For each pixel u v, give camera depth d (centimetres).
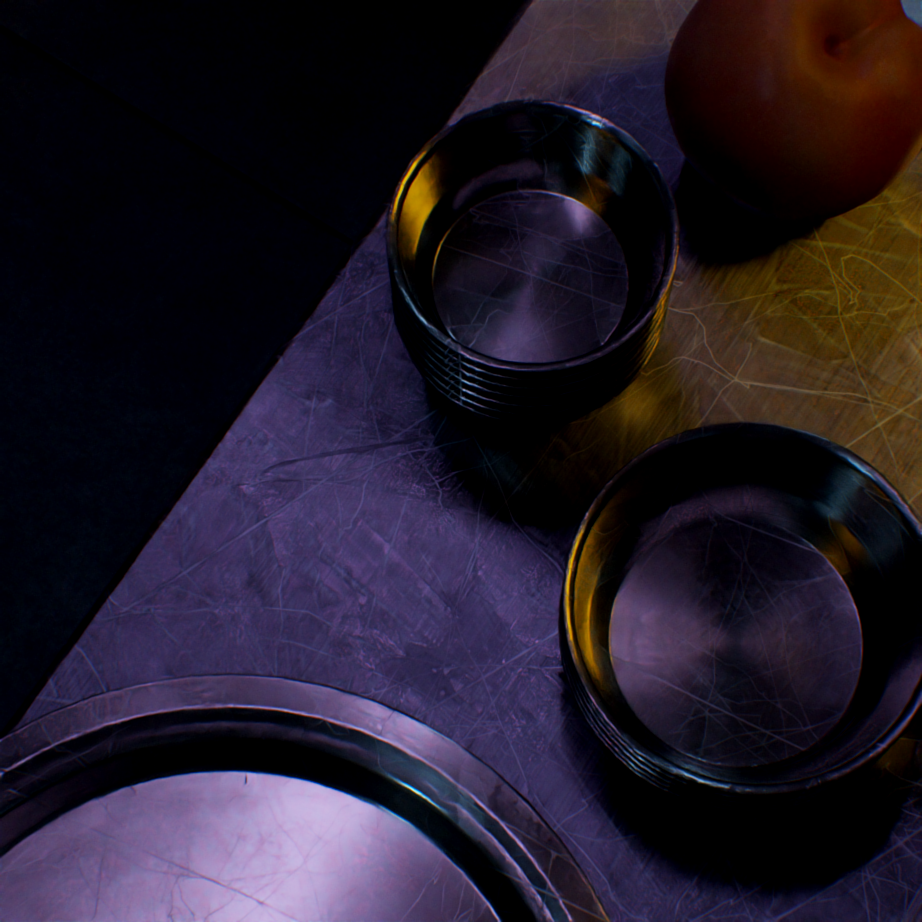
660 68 71.4
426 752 57.4
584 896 56.3
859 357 68.4
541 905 56.3
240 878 57.4
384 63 169.4
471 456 67.4
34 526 158.2
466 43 169.9
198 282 163.9
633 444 67.6
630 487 60.3
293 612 66.0
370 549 66.6
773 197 65.5
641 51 71.6
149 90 168.7
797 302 69.0
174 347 162.3
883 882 63.6
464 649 65.6
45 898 57.3
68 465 159.6
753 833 64.0
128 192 166.1
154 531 66.8
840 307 68.9
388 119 168.0
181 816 57.9
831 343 68.6
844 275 69.3
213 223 165.4
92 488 159.1
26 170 166.6
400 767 57.4
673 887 63.5
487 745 64.7
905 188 70.2
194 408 160.9
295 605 66.0
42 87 168.7
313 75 169.1
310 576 66.3
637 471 59.9
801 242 69.6
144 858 57.6
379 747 57.4
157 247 164.8
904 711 57.8
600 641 62.2
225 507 67.0
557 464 67.4
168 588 66.2
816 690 62.3
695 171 70.3
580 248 64.7
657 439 67.6
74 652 65.6
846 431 67.7
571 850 63.8
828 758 60.5
